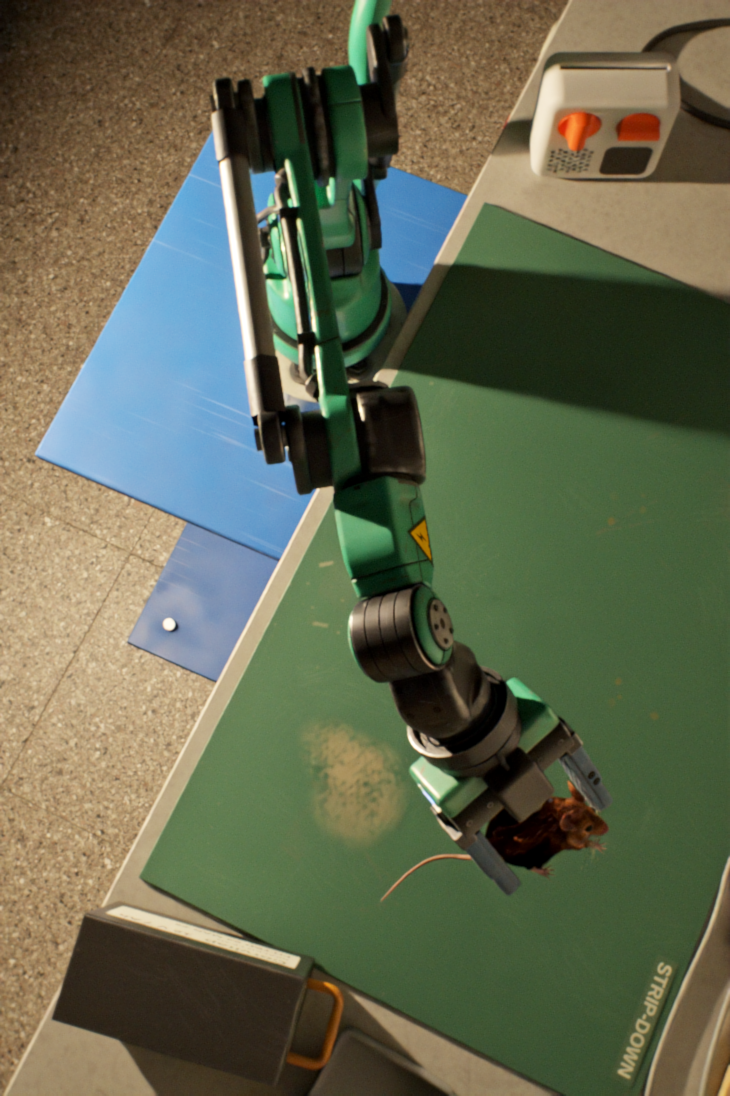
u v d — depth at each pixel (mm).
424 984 807
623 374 931
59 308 1889
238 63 2015
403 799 841
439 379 931
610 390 928
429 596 536
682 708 859
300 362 579
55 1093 792
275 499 1000
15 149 1970
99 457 1011
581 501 902
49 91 2001
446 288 952
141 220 1932
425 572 551
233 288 1055
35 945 1623
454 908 821
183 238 1069
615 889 824
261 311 550
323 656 870
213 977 718
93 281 1902
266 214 799
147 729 1704
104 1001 716
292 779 845
